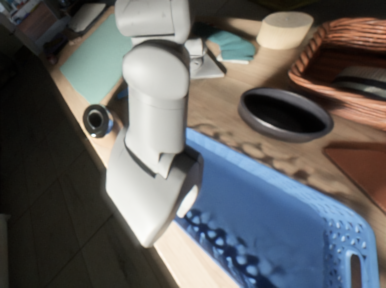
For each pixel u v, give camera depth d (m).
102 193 1.016
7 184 1.522
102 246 0.862
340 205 0.196
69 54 1.003
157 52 0.139
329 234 0.221
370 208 0.225
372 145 0.252
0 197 1.475
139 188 0.168
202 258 0.278
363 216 0.224
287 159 0.290
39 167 1.427
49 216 1.118
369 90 0.256
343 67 0.315
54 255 0.962
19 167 1.567
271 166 0.296
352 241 0.192
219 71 0.435
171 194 0.147
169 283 0.670
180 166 0.157
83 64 0.843
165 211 0.144
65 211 1.077
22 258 1.053
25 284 0.956
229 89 0.406
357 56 0.313
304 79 0.278
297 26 0.343
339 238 0.207
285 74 0.362
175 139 0.154
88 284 0.805
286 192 0.268
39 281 0.927
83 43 0.978
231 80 0.416
